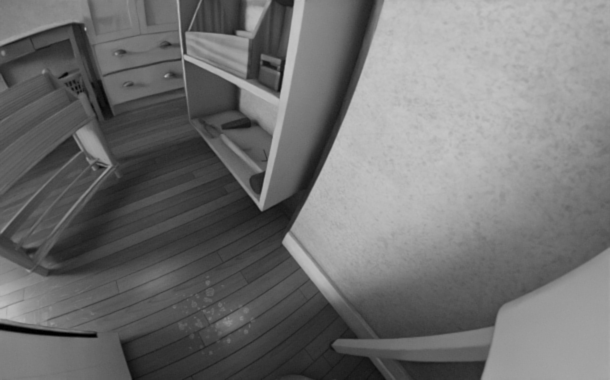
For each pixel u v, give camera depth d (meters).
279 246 0.697
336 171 0.388
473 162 0.150
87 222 0.722
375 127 0.273
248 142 0.690
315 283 0.579
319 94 0.300
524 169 0.093
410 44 0.171
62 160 1.030
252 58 0.331
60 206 0.768
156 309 0.511
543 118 0.065
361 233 0.370
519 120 0.089
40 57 1.068
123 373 0.318
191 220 0.772
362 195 0.343
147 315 0.493
